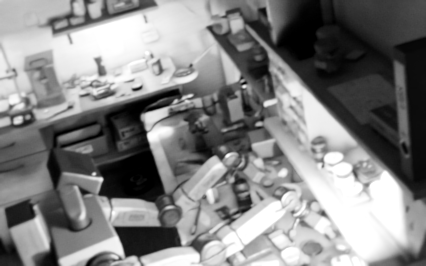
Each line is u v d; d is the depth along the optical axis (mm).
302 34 1829
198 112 3320
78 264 1961
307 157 1960
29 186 3708
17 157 3614
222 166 2382
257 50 2670
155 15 3987
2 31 3820
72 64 4003
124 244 3730
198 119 3276
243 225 2048
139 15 3964
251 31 2003
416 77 1045
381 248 1538
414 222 1483
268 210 2070
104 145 3851
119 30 3977
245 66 2671
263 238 2261
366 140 1295
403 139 1123
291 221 2144
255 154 2657
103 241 1968
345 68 1608
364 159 1806
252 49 2818
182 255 1978
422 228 1453
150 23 3994
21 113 3548
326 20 1832
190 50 4138
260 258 2204
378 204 1633
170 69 3839
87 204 2173
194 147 3002
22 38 3864
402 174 1168
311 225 2093
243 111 3248
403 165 1158
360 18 1717
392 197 1572
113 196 4062
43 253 1992
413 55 1026
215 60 4207
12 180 3668
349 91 1490
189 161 2615
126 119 3880
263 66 2605
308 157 1959
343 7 1815
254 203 2535
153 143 3152
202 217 2527
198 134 2933
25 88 4001
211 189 2557
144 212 2361
